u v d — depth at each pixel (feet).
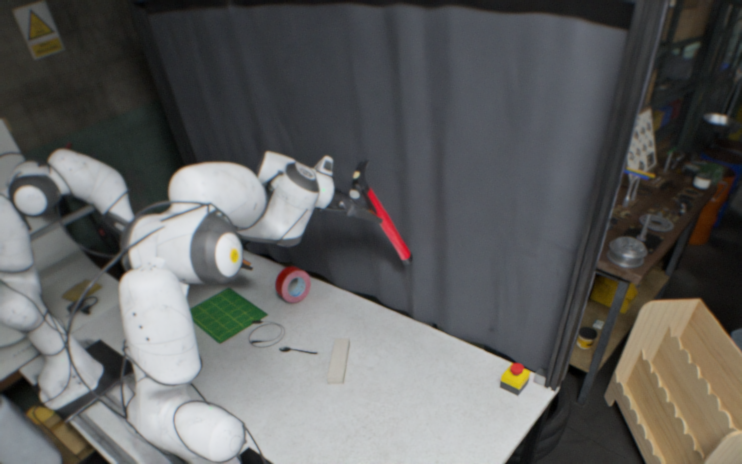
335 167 4.324
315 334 5.107
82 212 5.153
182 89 4.704
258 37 3.667
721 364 6.175
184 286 2.333
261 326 5.219
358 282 5.447
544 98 2.799
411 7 2.807
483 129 3.220
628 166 7.059
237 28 3.660
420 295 4.897
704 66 8.085
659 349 7.224
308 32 3.372
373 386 4.600
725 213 12.763
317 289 5.638
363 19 3.059
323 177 3.370
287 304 5.466
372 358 4.847
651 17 2.027
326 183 3.383
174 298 2.171
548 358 4.490
